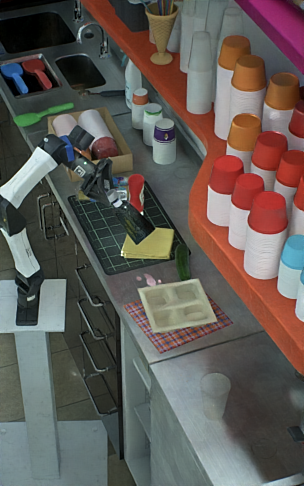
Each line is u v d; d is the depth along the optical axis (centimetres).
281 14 223.3
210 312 292.8
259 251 234.7
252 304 240.6
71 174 348.2
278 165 246.5
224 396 272.1
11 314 308.7
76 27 441.3
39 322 305.8
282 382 275.8
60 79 406.1
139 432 347.4
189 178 351.4
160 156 356.4
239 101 266.2
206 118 296.5
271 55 283.3
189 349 286.2
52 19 456.8
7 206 277.1
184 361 282.5
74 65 425.1
